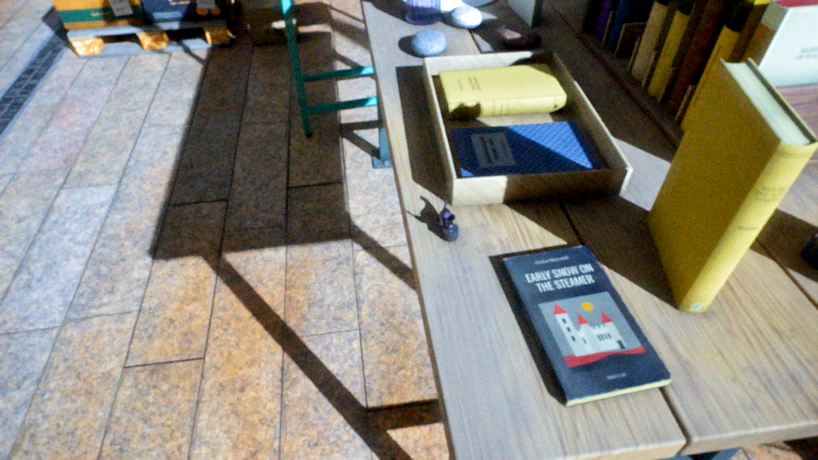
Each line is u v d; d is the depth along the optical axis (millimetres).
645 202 685
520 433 469
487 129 784
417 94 896
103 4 2541
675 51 784
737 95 467
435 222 667
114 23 2611
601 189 686
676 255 569
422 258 623
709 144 511
